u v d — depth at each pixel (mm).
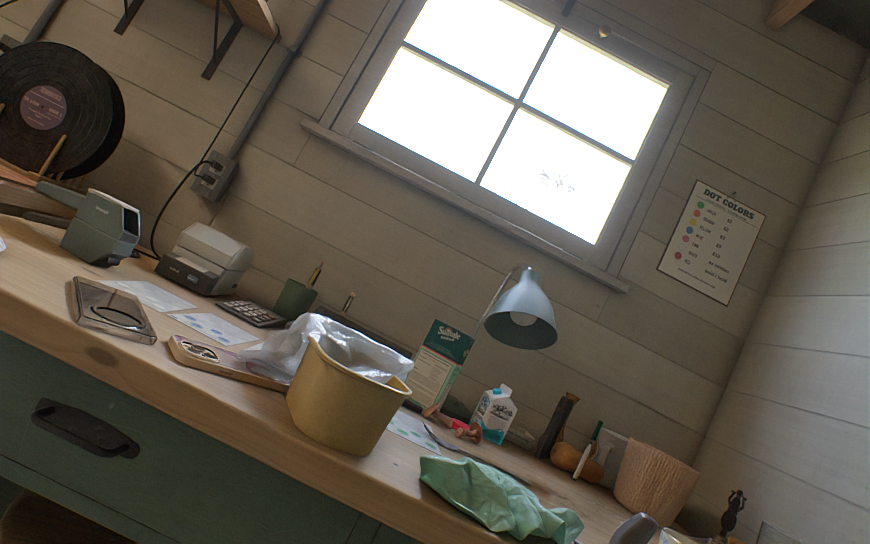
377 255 1227
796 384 1055
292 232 1218
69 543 619
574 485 956
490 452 874
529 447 1085
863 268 1041
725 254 1286
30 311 481
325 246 1220
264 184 1224
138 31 1239
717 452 1173
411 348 1213
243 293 1196
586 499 884
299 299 1096
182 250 968
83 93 1041
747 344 1257
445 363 964
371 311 1213
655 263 1273
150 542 506
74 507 504
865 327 969
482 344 1223
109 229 752
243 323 896
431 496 517
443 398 965
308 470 485
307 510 517
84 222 759
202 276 937
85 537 641
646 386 1241
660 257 1275
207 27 1252
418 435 735
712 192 1300
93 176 1198
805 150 1332
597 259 1272
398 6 1295
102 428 510
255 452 483
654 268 1272
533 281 993
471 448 831
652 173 1299
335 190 1235
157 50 1238
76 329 483
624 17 1333
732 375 1254
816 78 1355
